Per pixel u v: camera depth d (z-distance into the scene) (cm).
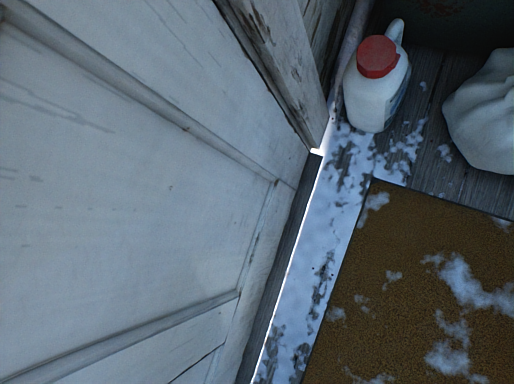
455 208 92.5
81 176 30.1
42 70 24.5
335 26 91.0
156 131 37.5
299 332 98.3
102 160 31.8
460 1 75.7
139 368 46.7
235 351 90.2
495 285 87.7
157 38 32.0
